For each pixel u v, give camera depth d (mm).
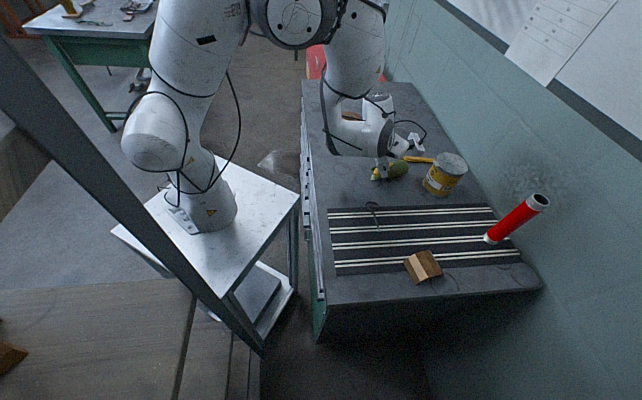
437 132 1124
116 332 378
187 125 459
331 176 896
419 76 1361
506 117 830
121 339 373
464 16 1008
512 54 798
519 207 657
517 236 803
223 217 712
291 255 1154
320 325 1044
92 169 208
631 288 537
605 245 579
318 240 757
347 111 1094
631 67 527
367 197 849
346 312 831
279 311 1395
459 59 1045
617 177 554
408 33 1467
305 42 335
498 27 850
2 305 387
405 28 1501
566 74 649
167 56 366
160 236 314
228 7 332
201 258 667
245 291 1340
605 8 564
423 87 1324
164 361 361
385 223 786
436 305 894
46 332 371
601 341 592
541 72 709
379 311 873
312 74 1553
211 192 630
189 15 327
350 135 642
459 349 1100
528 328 775
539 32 711
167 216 737
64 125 183
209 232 717
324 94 534
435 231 784
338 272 673
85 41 1785
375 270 685
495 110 872
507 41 818
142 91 2505
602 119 578
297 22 304
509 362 847
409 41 1458
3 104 144
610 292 573
